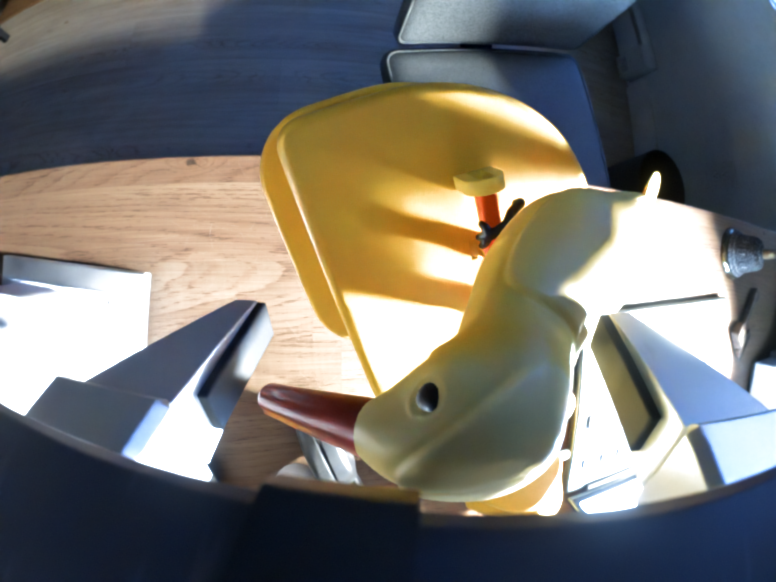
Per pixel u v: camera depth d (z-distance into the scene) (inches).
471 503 13.40
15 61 30.72
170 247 11.94
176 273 12.05
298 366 13.08
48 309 8.51
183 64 37.00
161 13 35.54
